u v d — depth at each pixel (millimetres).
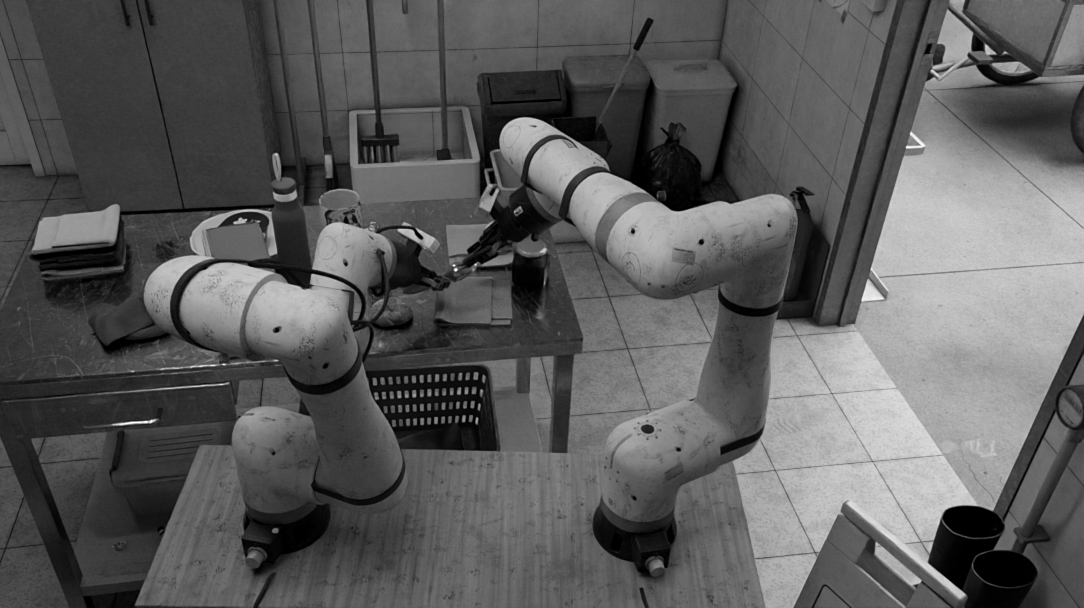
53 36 3332
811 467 2872
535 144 1687
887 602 1932
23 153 4132
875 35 2910
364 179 3747
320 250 1765
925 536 2677
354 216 2305
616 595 1691
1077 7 4033
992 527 2316
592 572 1729
